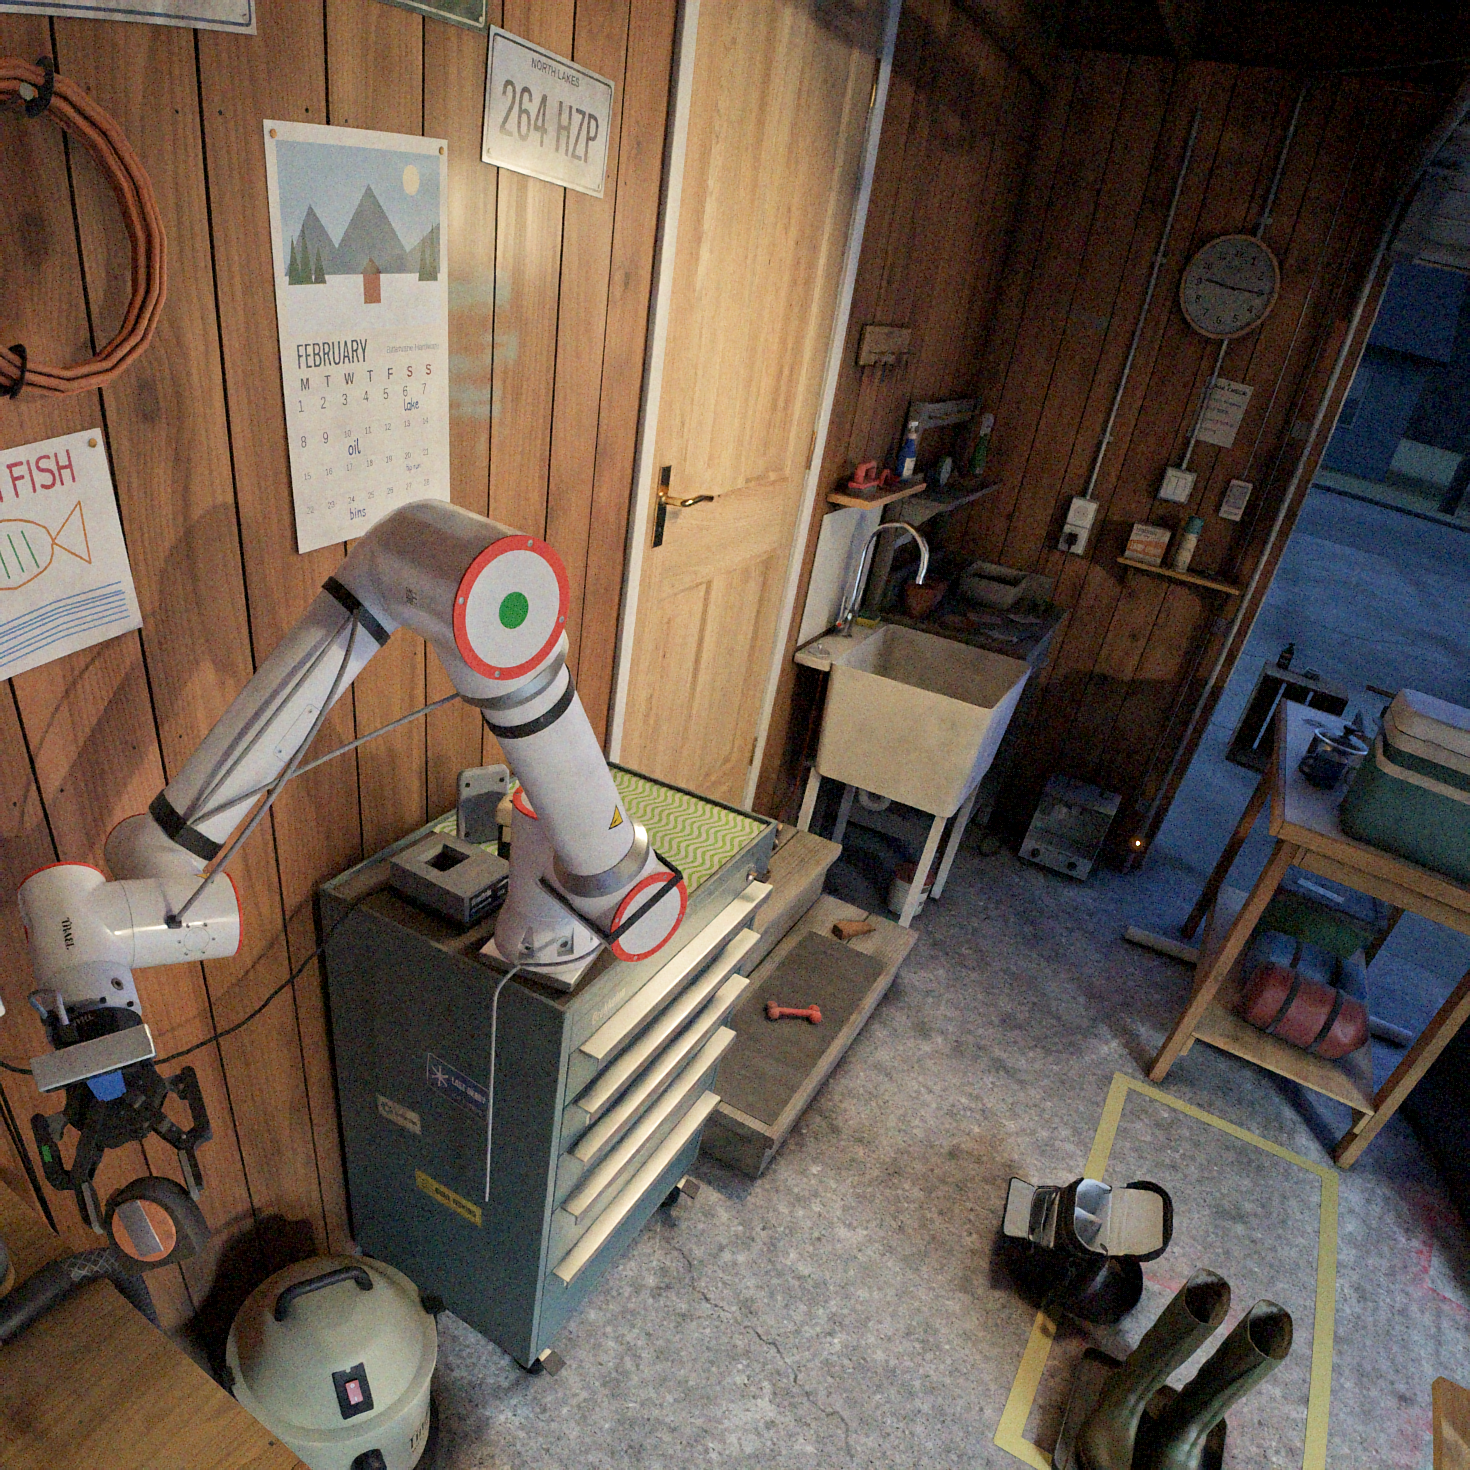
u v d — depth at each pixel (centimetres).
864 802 307.6
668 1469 176.2
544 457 145.6
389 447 119.4
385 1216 182.6
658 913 110.3
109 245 80.8
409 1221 177.4
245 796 89.4
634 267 142.4
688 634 213.1
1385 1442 179.2
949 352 279.0
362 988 148.2
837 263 196.1
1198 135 238.5
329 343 105.0
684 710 229.1
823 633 286.3
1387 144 211.9
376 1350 143.1
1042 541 327.7
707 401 178.0
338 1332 142.5
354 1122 171.5
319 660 85.8
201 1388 89.3
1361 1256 217.6
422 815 159.5
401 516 81.1
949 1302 206.5
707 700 235.9
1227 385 268.8
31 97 64.0
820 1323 201.7
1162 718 331.4
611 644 186.3
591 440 153.1
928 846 278.2
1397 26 201.0
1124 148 251.9
